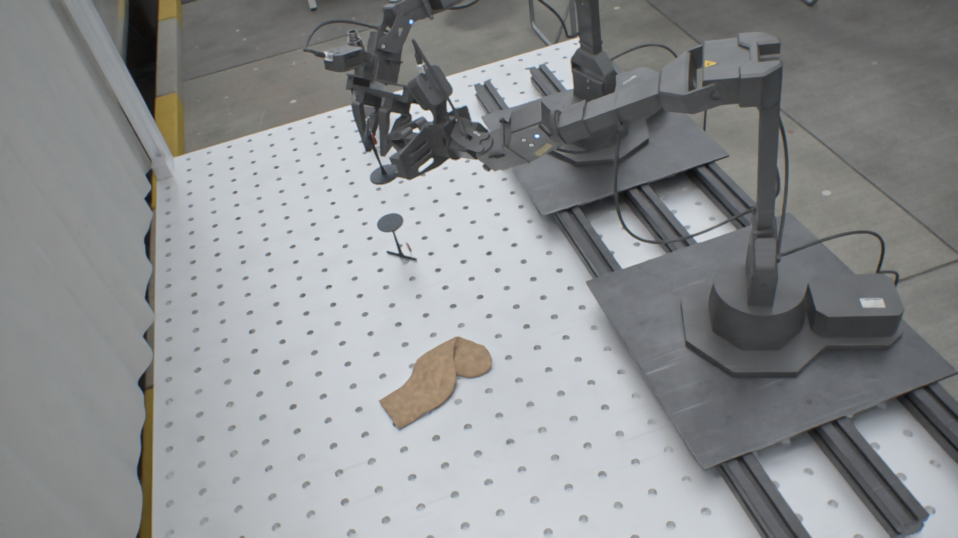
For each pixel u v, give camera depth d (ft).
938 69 9.867
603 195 4.548
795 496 3.168
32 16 4.344
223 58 13.368
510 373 3.868
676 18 11.927
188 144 11.384
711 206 4.557
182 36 14.338
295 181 5.421
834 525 3.056
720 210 4.503
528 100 5.736
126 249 4.654
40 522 2.749
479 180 5.098
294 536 3.385
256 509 3.515
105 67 5.195
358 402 3.880
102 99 5.142
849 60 10.333
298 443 3.751
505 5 13.196
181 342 4.398
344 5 14.242
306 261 4.757
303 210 5.153
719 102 2.705
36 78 4.104
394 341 4.150
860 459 3.103
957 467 3.153
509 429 3.623
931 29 10.585
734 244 4.081
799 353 3.468
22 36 4.091
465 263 4.520
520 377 3.840
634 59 11.213
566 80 5.863
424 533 3.300
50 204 3.659
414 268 4.557
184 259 4.960
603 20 12.248
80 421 3.265
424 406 3.756
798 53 10.655
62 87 4.499
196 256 4.964
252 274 4.745
